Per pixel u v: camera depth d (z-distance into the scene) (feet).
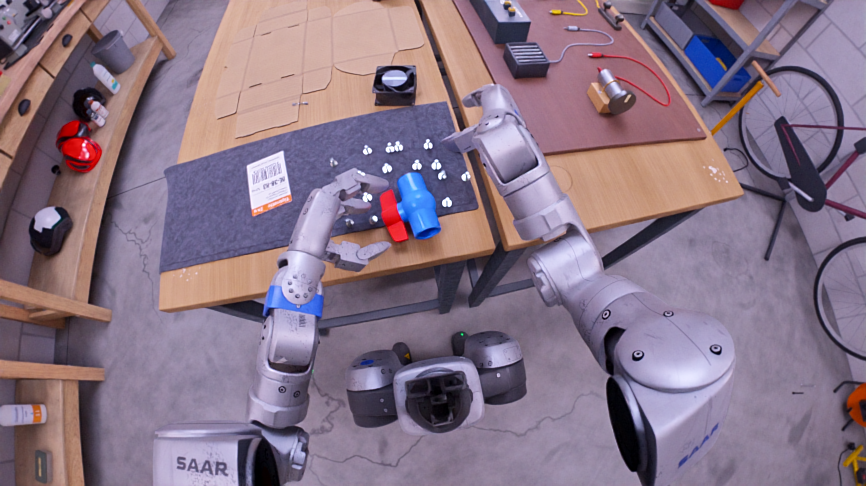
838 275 3.617
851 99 2.833
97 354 3.745
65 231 3.504
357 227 1.627
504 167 0.997
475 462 3.388
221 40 2.356
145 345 3.849
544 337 3.925
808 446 2.933
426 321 4.031
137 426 3.385
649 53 2.217
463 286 4.186
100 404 3.448
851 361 3.272
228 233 1.628
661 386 0.407
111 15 5.422
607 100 1.792
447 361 1.532
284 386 0.910
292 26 2.336
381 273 1.596
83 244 3.662
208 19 6.982
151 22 5.290
